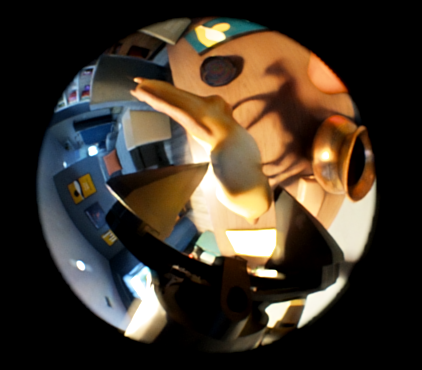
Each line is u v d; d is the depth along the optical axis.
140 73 0.314
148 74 0.377
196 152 0.214
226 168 0.065
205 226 1.514
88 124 0.885
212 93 0.127
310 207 0.109
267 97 0.089
